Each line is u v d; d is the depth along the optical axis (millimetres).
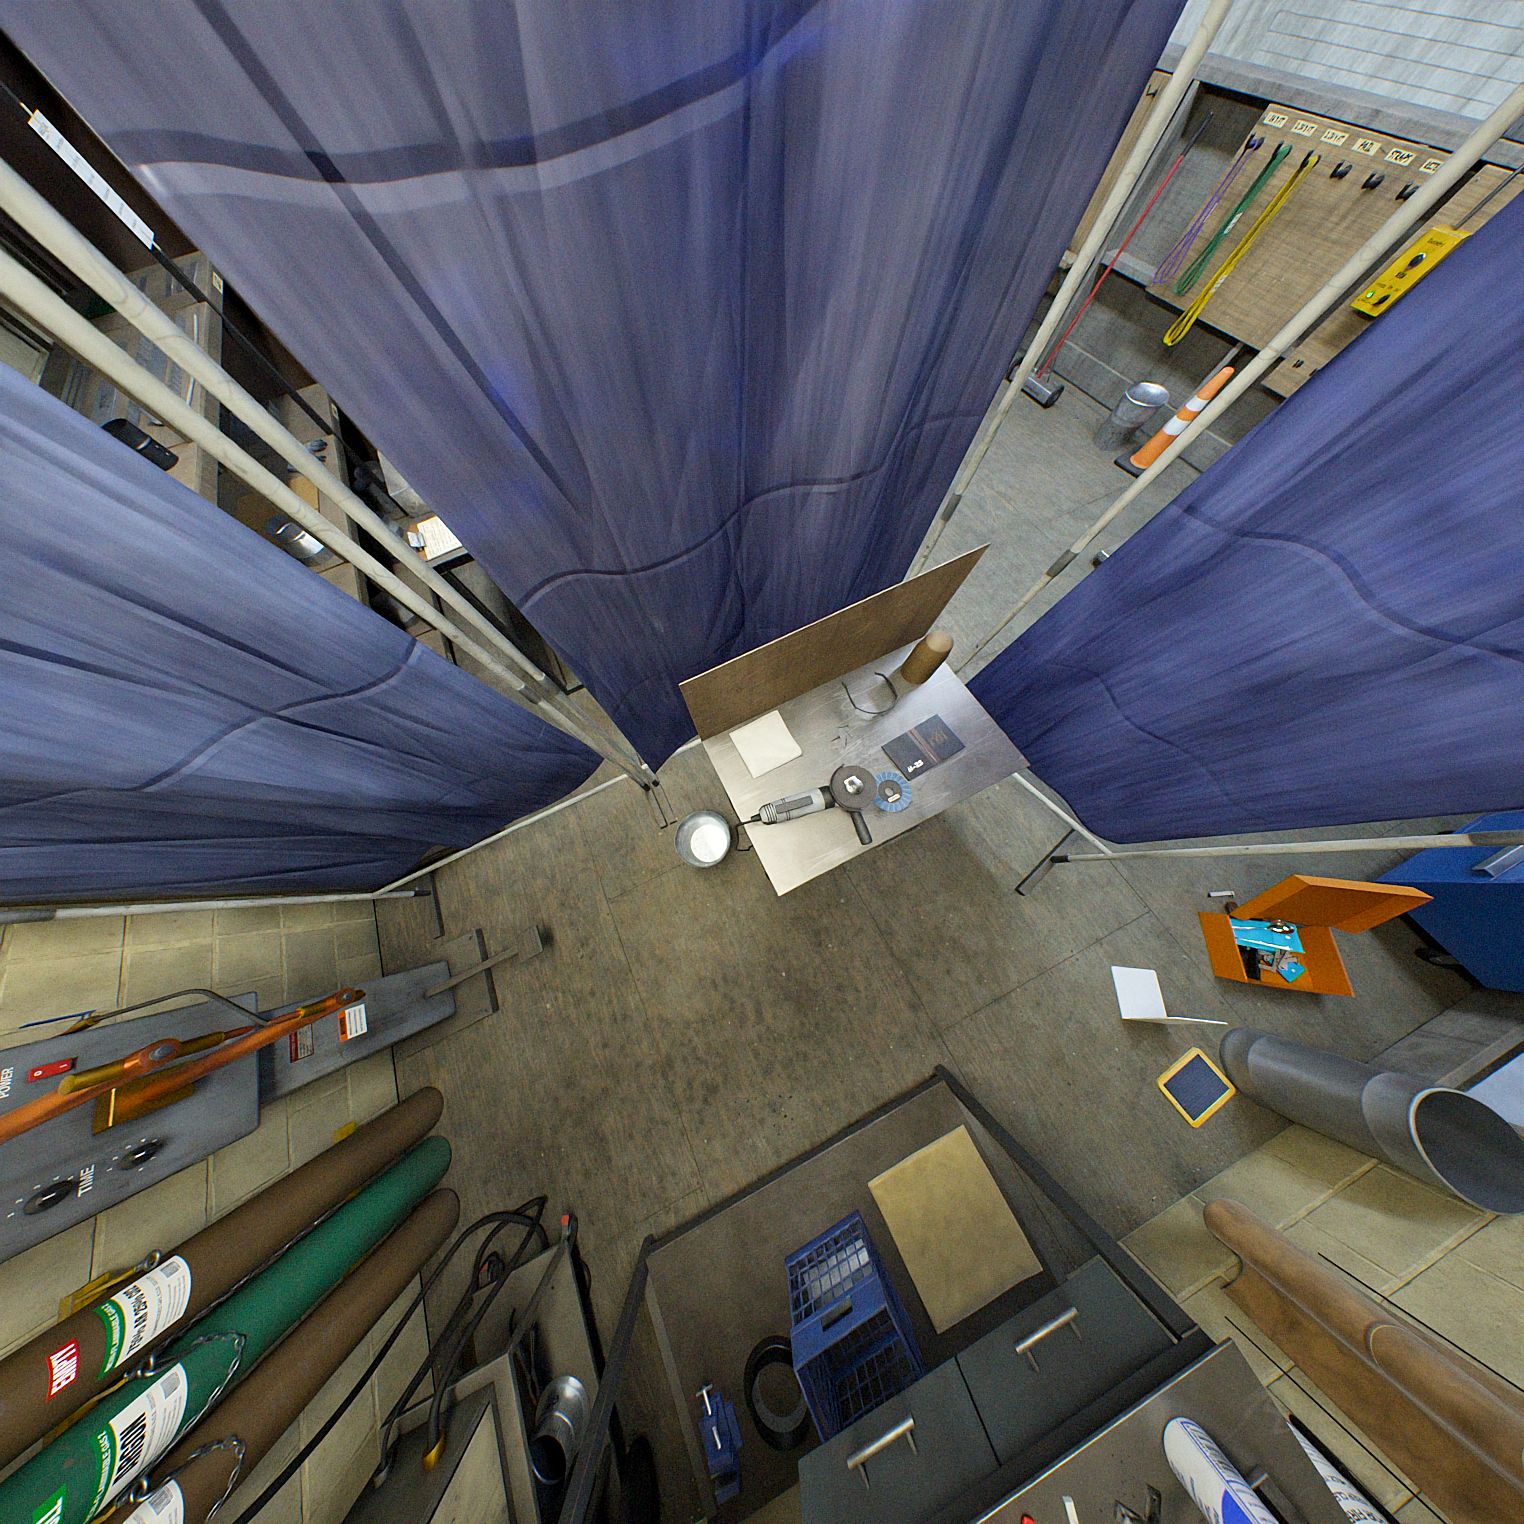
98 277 269
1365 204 1509
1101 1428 538
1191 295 1967
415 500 1223
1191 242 1876
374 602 1998
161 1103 750
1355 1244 995
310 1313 1058
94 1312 725
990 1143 1256
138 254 1779
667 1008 1533
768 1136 1374
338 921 1586
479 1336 1167
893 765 901
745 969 1560
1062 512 2250
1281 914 1376
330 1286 1018
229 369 2151
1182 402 2224
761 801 895
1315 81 1540
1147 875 1570
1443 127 1350
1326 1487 505
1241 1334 951
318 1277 983
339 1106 1318
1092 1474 522
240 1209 945
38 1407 638
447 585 570
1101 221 537
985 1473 569
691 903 1662
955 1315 1111
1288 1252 927
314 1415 989
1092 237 551
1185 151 1781
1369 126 1451
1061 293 605
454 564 1223
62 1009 918
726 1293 1179
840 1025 1471
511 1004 1579
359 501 443
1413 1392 729
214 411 1330
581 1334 1152
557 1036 1528
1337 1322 821
